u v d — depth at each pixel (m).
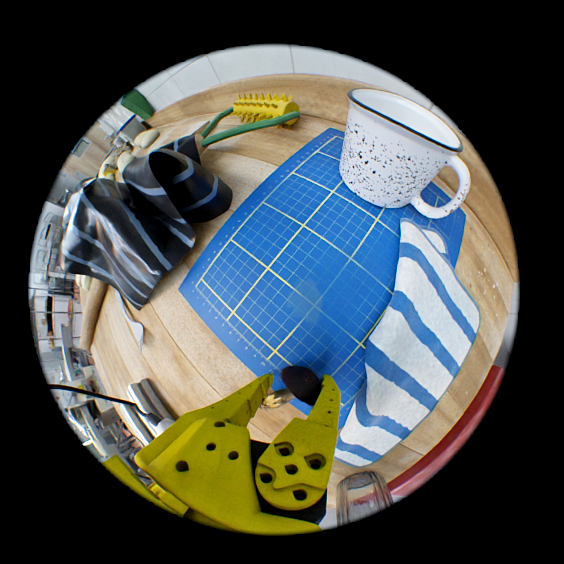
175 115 0.229
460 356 0.069
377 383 0.075
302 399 0.069
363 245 0.103
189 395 0.126
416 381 0.080
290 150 0.131
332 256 0.108
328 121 0.126
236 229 0.129
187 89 0.133
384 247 0.099
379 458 0.073
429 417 0.069
